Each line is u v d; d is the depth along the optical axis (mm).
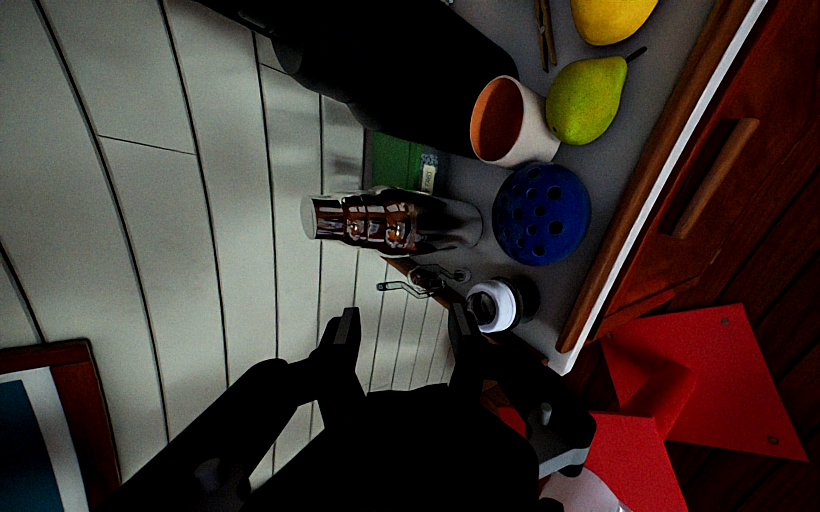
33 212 389
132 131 399
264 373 121
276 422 125
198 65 407
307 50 259
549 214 313
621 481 535
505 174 426
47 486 511
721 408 1036
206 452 94
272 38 295
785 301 915
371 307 736
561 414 116
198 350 543
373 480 90
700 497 1133
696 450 1114
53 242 405
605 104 283
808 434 939
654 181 298
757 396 975
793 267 897
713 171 347
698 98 272
